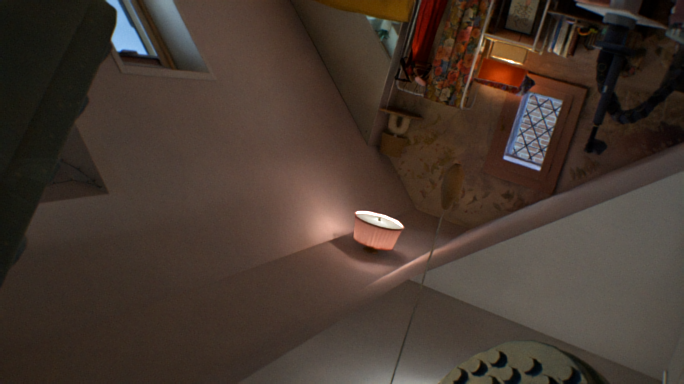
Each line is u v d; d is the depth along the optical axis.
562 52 5.812
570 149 5.901
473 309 3.109
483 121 6.156
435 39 6.253
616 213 2.901
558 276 3.011
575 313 2.998
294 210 4.623
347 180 5.526
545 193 6.010
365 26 6.132
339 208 5.175
